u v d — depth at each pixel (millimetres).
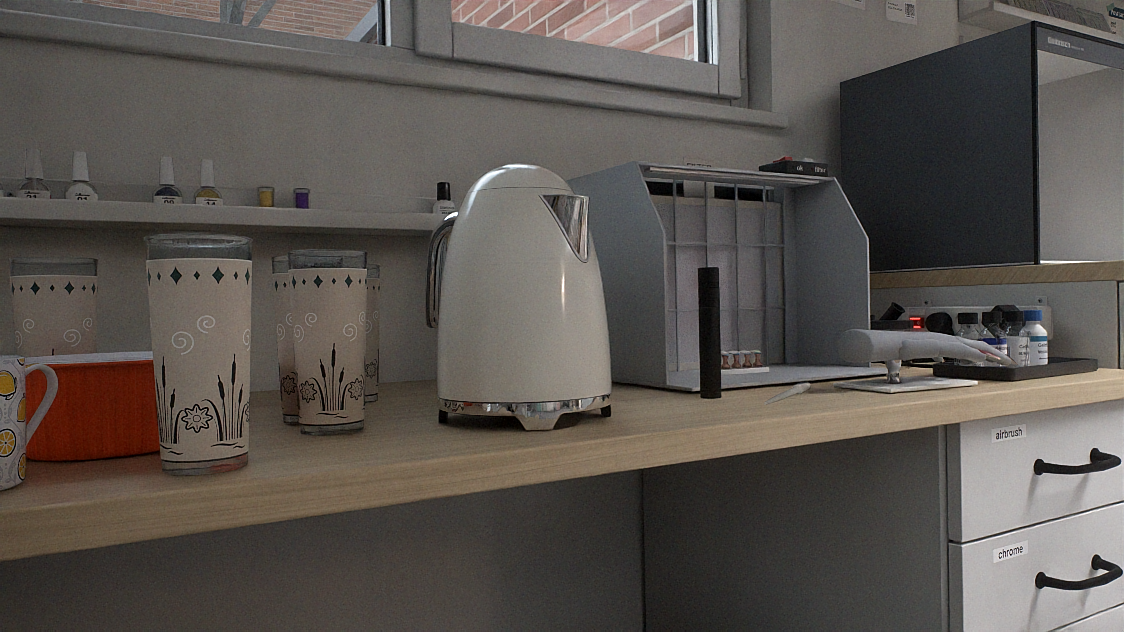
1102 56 1420
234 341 564
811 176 1222
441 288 776
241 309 570
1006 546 970
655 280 1027
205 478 542
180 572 1099
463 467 605
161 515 505
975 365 1101
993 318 1137
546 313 718
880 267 1590
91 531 486
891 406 842
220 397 557
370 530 1228
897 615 995
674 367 1206
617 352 1107
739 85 1649
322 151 1193
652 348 1036
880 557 1015
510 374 712
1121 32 2294
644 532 1461
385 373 1240
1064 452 1032
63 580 1032
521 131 1355
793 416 774
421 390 1094
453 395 739
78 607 1040
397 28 1316
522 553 1356
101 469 582
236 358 566
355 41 1284
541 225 730
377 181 1233
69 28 1018
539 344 714
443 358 753
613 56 1497
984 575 950
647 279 1042
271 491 537
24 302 723
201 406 551
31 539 471
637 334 1065
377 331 969
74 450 608
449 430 731
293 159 1172
